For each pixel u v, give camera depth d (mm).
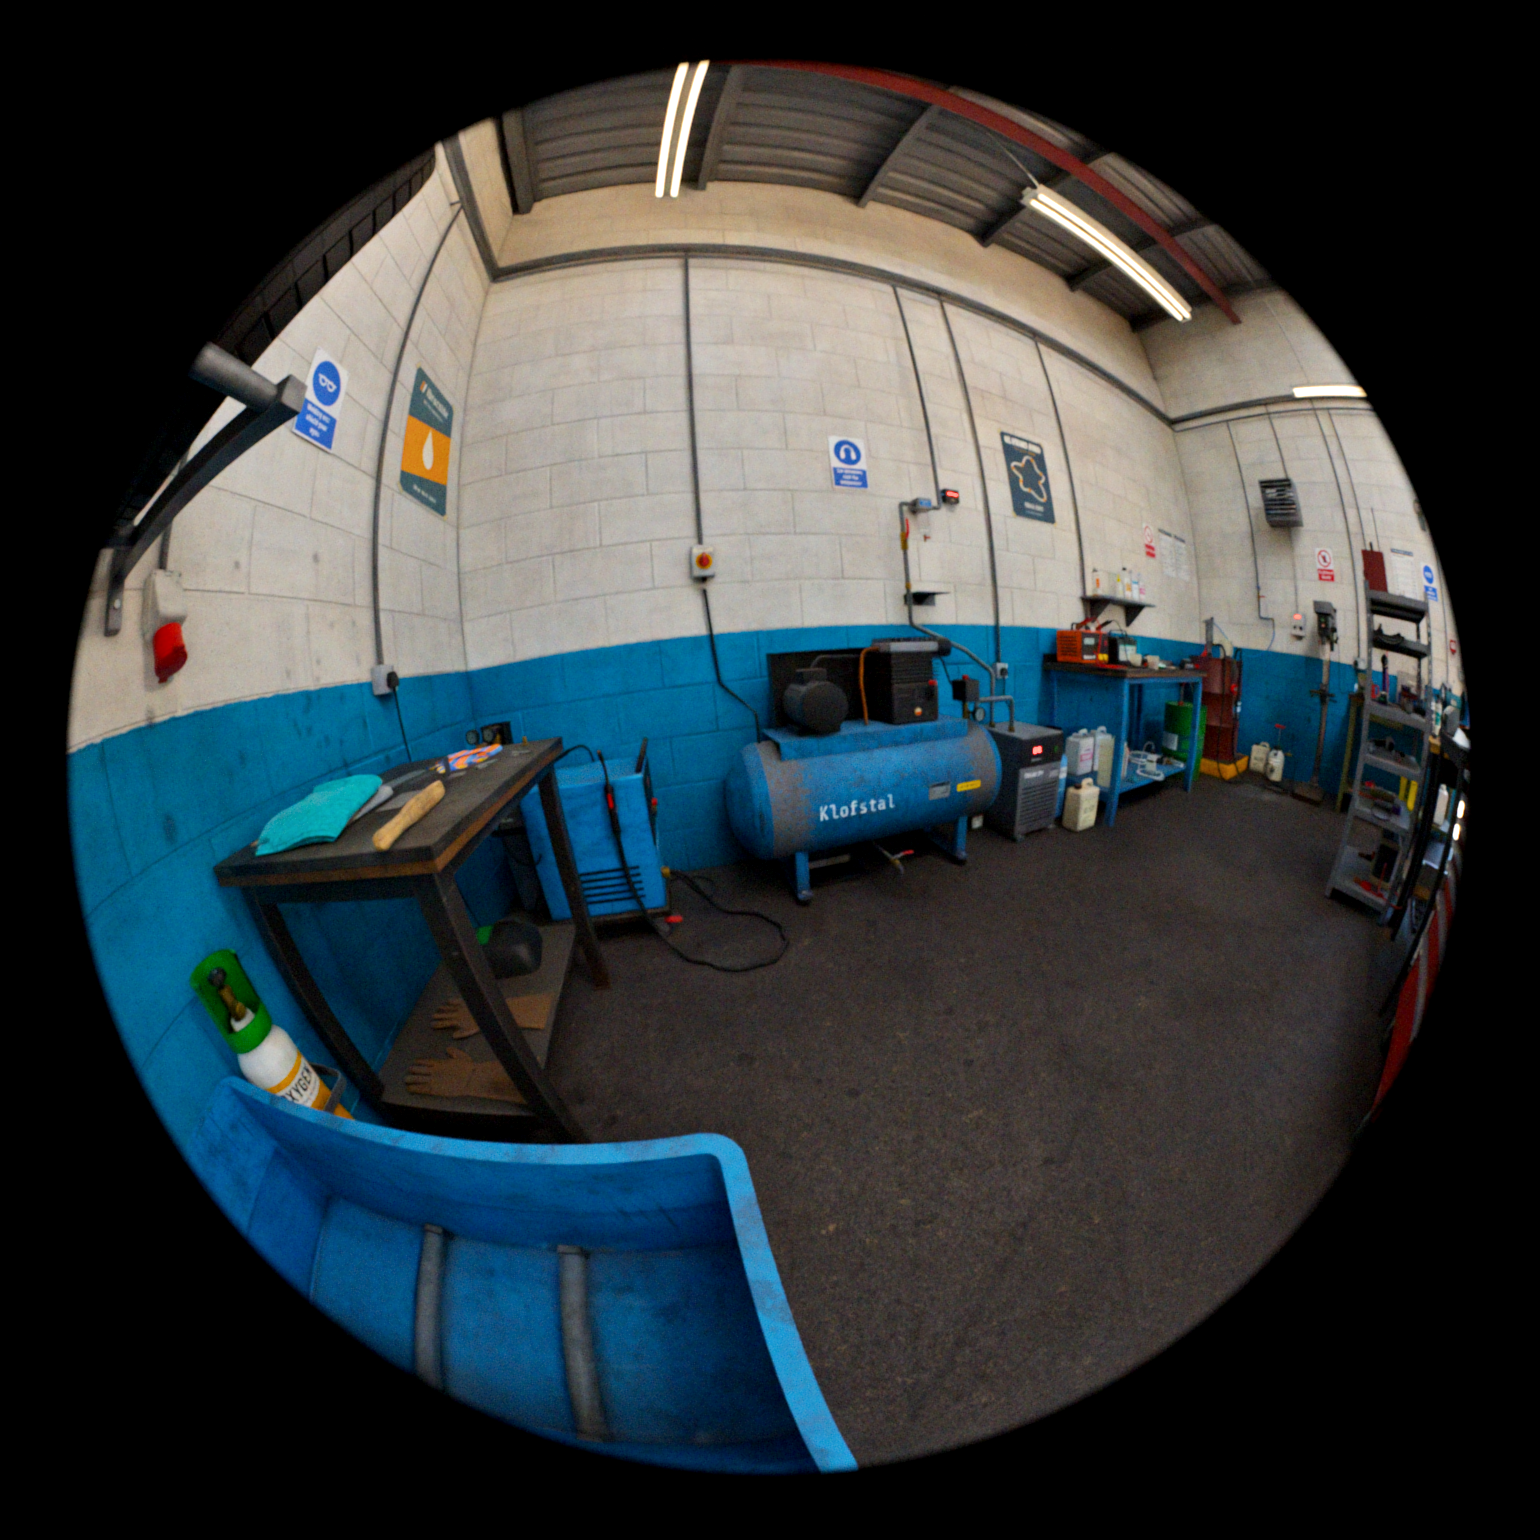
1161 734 2930
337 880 402
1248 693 2429
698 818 2099
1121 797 2399
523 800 1359
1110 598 2181
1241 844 1472
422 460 1083
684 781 2041
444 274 667
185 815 269
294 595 579
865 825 1714
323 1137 227
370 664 947
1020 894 1614
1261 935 876
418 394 909
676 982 1353
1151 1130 510
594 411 1513
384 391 705
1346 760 1189
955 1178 600
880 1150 712
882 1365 217
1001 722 2329
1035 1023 970
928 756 1746
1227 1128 378
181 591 200
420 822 514
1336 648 1342
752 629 1953
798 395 1701
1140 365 2056
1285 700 2014
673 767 2016
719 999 1267
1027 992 1095
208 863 315
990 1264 379
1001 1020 1017
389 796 661
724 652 1945
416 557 1178
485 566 1585
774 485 1804
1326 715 1487
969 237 1471
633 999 1269
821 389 1715
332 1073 410
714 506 1771
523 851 1498
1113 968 1071
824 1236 523
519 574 1637
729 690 1960
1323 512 1035
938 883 1808
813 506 1869
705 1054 1046
